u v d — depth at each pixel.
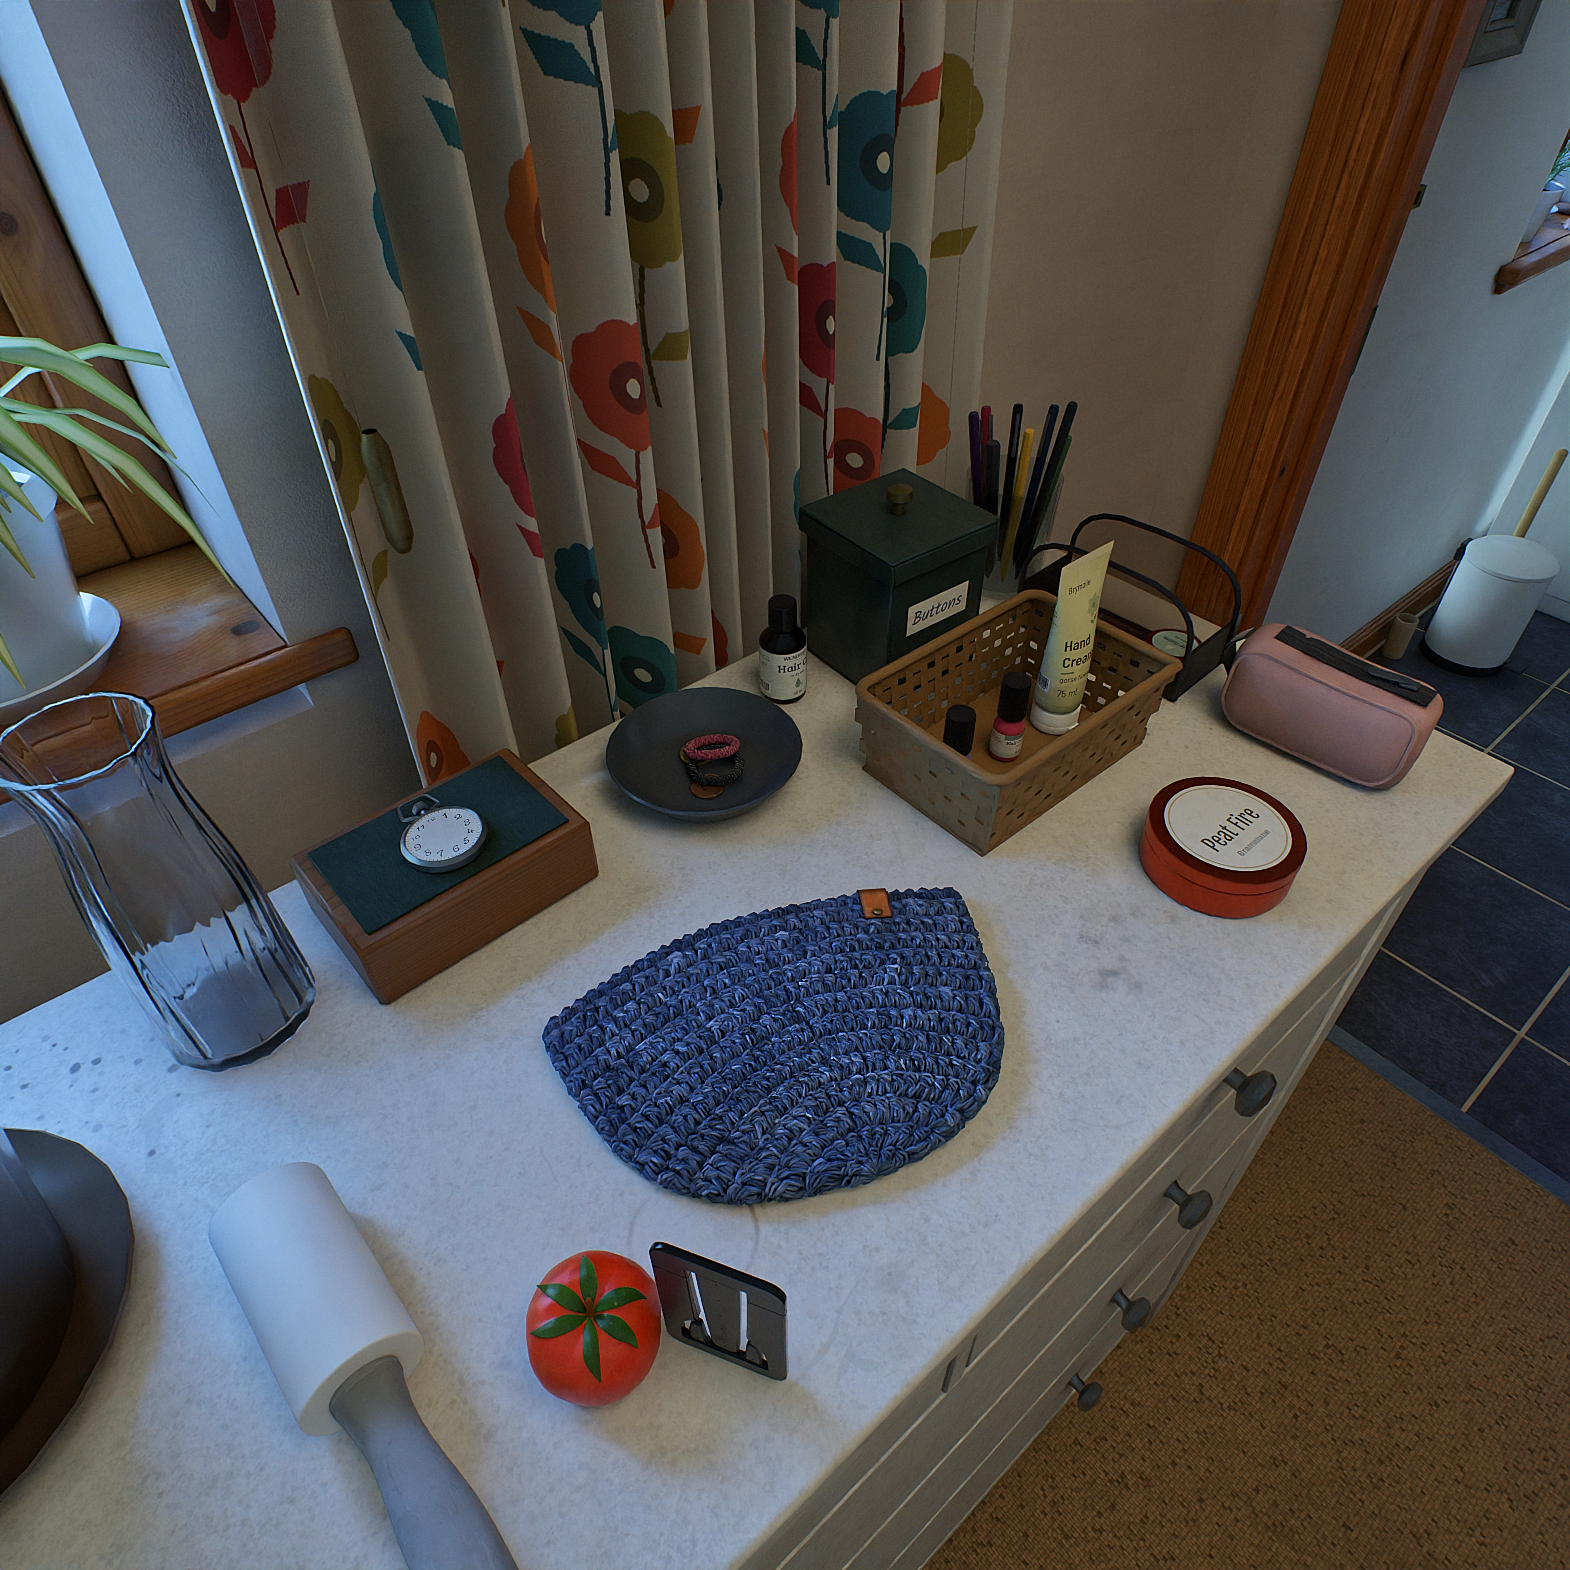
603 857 0.670
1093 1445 1.242
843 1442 0.422
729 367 0.725
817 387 0.762
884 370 0.817
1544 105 1.564
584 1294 0.425
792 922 0.604
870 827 0.687
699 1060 0.533
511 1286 0.470
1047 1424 1.143
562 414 0.627
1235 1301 1.362
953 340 0.842
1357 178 1.036
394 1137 0.525
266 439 0.623
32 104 0.560
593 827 0.690
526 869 0.606
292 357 0.514
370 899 0.577
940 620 0.767
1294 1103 1.574
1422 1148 1.518
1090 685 0.761
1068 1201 0.496
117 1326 0.441
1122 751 0.729
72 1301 0.460
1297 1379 1.292
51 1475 0.417
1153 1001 0.581
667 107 0.569
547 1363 0.412
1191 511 1.361
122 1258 0.464
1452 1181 1.480
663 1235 0.486
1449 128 1.404
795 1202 0.497
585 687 0.794
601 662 0.752
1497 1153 1.508
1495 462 2.384
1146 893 0.641
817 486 0.814
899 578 0.705
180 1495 0.412
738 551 0.823
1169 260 1.137
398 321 0.535
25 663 0.629
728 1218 0.492
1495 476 2.445
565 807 0.633
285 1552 0.397
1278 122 1.080
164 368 0.604
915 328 0.781
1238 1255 1.406
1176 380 1.276
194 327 0.569
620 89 0.579
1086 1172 0.507
